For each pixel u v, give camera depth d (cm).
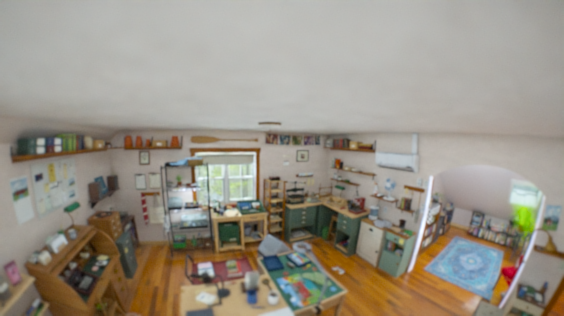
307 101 108.7
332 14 28.9
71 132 150.8
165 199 336.6
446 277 198.5
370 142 345.4
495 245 215.1
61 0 10.2
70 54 27.5
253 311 116.0
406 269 247.8
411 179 260.9
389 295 202.7
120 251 209.0
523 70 17.1
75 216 162.2
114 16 22.1
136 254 283.8
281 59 52.2
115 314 126.2
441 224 319.8
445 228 342.4
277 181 383.0
